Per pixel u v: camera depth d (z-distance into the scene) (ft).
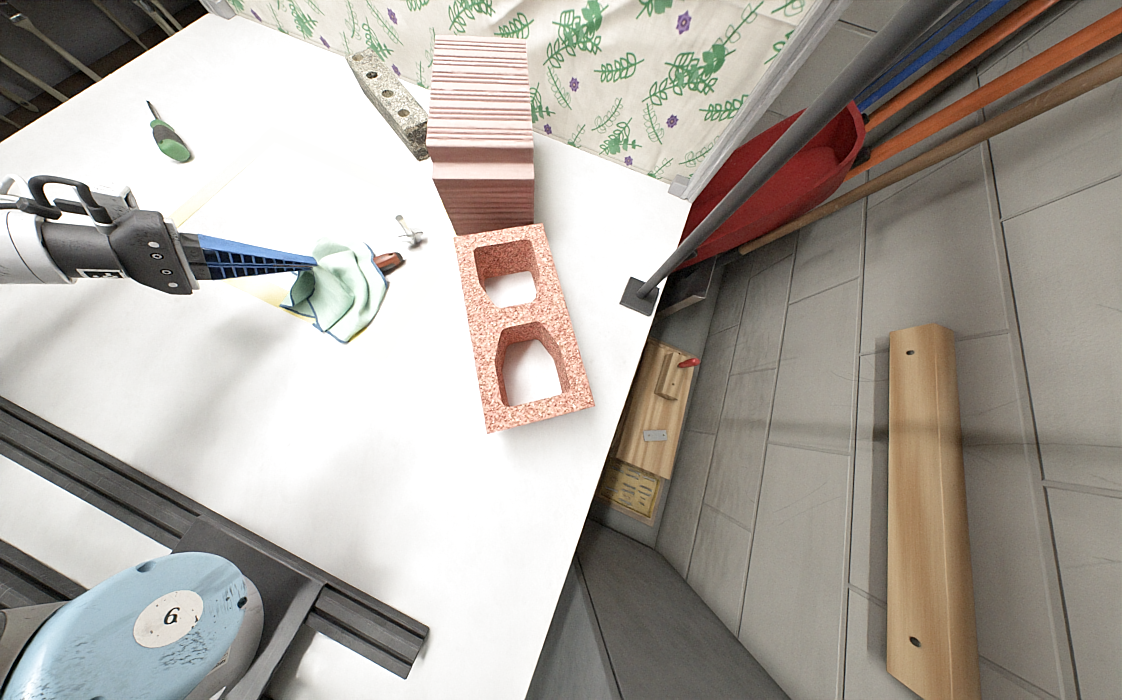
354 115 1.750
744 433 2.621
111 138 1.565
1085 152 1.340
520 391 1.282
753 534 2.116
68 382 1.163
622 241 1.590
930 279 1.724
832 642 1.456
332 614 0.914
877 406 1.707
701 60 1.184
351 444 1.164
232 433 1.146
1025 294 1.331
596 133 1.659
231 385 1.203
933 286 1.694
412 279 1.422
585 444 1.229
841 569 1.545
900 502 1.354
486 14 1.357
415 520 1.095
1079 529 0.982
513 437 1.217
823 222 2.804
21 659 0.391
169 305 1.293
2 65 2.570
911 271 1.845
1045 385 1.172
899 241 2.003
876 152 2.092
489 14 1.351
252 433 1.151
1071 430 1.074
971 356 1.415
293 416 1.182
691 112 1.366
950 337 1.504
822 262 2.598
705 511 2.672
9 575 0.909
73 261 0.721
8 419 1.037
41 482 1.050
